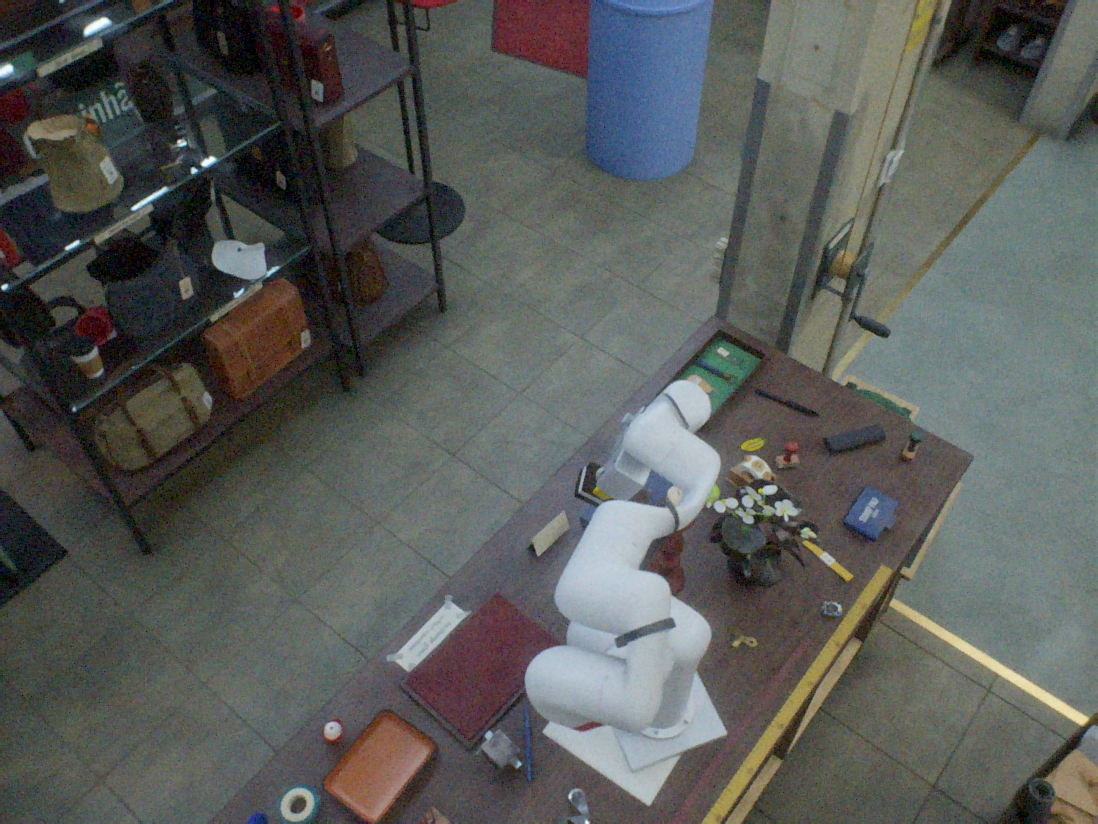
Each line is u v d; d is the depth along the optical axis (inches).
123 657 111.92
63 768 104.17
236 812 66.18
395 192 128.10
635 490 61.94
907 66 81.84
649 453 56.33
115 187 94.50
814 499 81.83
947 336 142.91
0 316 102.09
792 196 84.49
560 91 180.33
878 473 83.47
